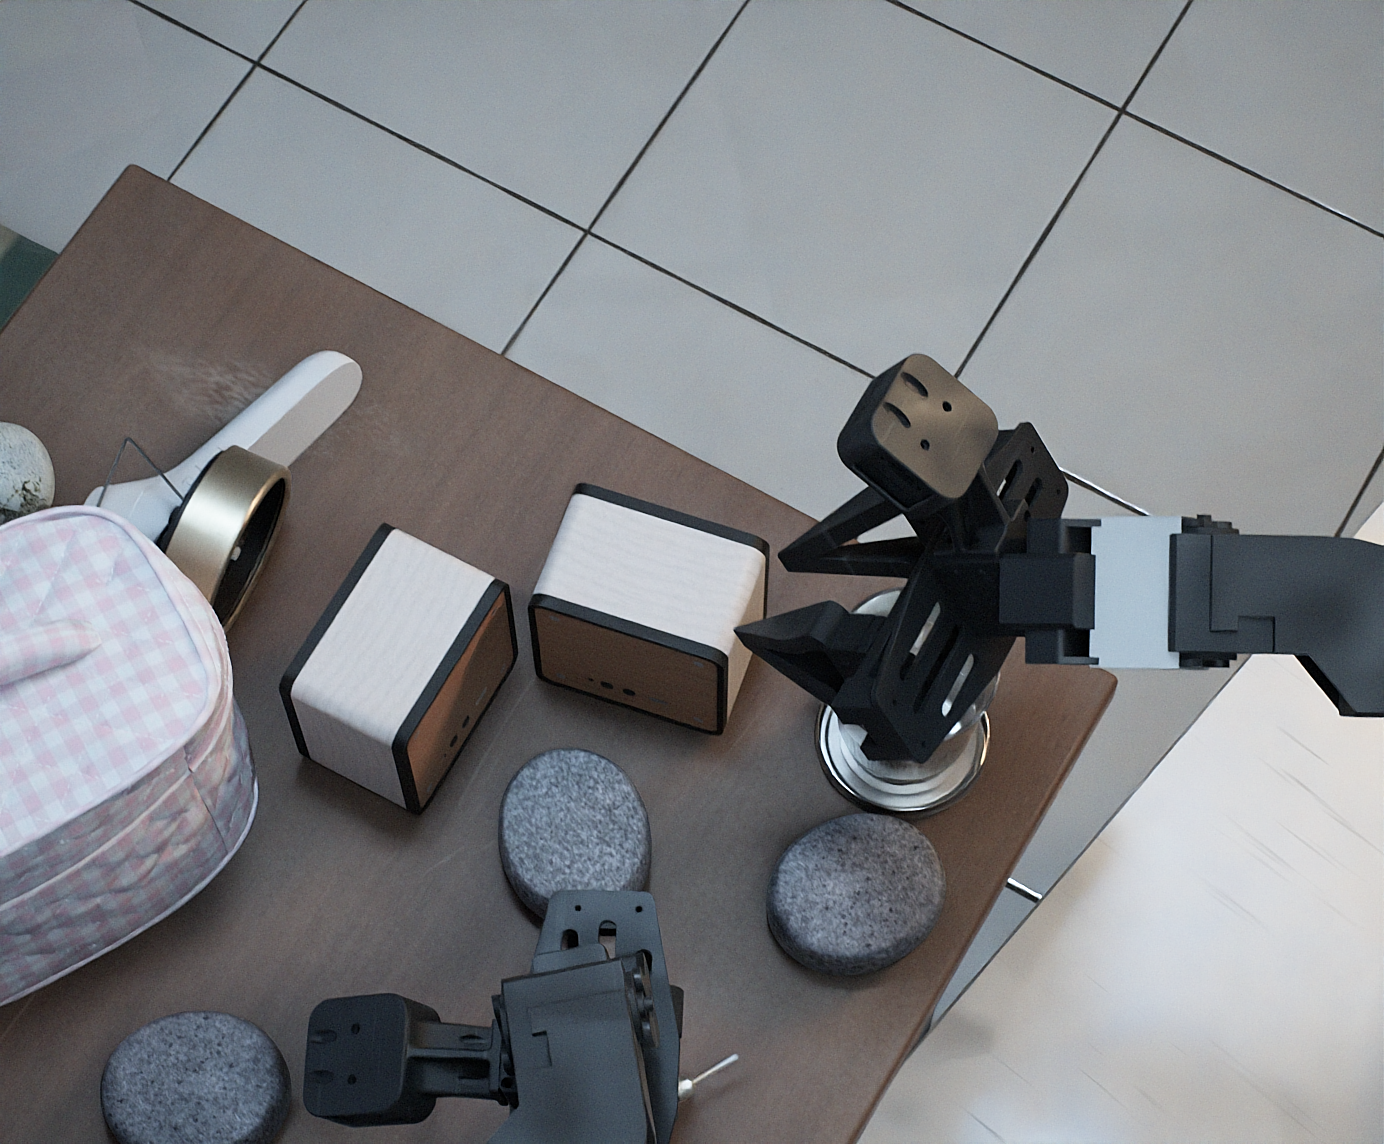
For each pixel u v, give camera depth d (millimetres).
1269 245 2376
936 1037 1539
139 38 2456
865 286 2363
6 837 1252
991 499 1185
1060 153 2410
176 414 1496
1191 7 2464
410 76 2440
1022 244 2377
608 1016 1120
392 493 1479
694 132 2419
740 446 2308
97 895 1327
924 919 1361
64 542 1303
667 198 2395
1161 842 1579
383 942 1389
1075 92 2432
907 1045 1371
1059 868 2174
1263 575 1152
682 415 2319
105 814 1271
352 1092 1212
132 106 2430
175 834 1338
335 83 2438
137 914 1372
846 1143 1352
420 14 2464
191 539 1372
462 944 1388
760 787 1418
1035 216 2387
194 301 1521
